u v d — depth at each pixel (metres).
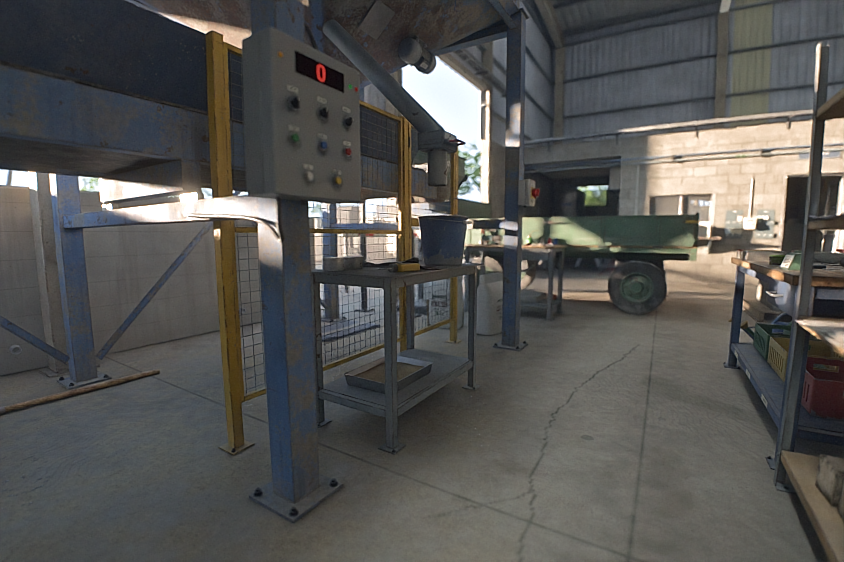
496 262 5.649
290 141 1.096
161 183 1.658
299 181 1.133
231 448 1.726
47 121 1.192
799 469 1.299
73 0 1.243
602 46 12.748
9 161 1.605
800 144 6.986
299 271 1.319
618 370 2.766
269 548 1.169
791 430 1.410
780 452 1.408
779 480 1.441
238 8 2.256
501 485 1.483
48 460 1.601
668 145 8.113
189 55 1.602
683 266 8.194
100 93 1.308
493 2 2.722
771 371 2.163
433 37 2.768
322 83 1.180
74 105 1.248
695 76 11.491
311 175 1.158
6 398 2.223
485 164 8.878
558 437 1.841
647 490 1.434
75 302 2.437
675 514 1.301
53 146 1.373
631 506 1.349
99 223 2.054
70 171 1.854
